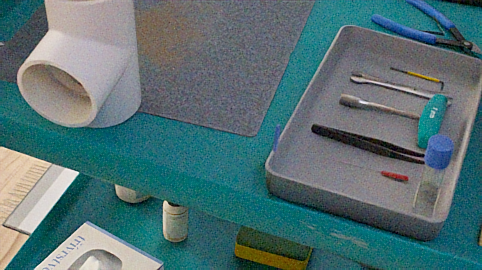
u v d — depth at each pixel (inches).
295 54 34.38
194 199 27.27
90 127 30.29
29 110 30.81
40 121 30.38
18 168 77.68
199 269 44.27
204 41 34.62
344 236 25.86
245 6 36.80
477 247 26.99
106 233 42.44
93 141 29.74
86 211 46.87
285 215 26.23
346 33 34.19
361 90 32.65
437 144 25.32
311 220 25.96
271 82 32.82
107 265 41.25
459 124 31.47
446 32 36.37
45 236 45.00
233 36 35.01
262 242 44.23
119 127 30.38
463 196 28.74
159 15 35.80
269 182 27.76
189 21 35.67
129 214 46.91
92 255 42.01
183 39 34.65
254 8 36.72
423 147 30.01
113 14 26.99
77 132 30.05
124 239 45.51
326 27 36.01
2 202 74.31
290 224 26.38
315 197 27.33
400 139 30.61
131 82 29.66
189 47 34.25
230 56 33.94
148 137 30.07
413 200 28.29
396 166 29.51
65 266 40.66
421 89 32.72
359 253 26.06
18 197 74.91
